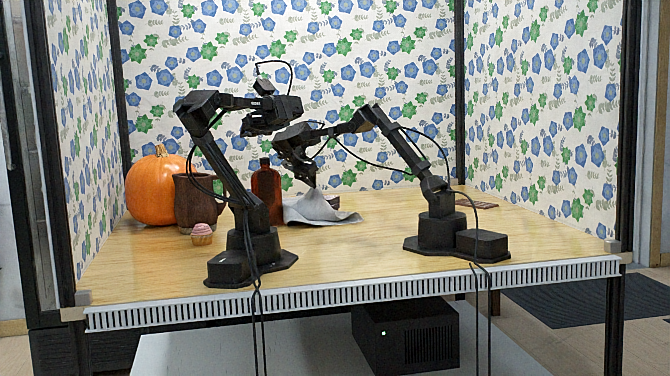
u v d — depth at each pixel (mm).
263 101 1541
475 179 2469
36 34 1233
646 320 2927
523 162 2071
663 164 3584
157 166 1971
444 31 2489
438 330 1996
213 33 2329
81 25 1754
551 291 3346
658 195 3609
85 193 1647
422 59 2490
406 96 2501
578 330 2847
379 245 1703
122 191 2274
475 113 2424
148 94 2320
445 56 2506
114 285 1455
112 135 2144
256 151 2425
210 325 3088
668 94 3536
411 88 2500
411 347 1987
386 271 1474
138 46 2288
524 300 3233
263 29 2360
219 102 1397
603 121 1629
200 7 2306
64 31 1542
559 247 1612
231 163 2415
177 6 2291
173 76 2326
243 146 2413
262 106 1541
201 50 2330
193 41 2320
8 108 2305
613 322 1582
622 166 1518
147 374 2078
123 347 2528
